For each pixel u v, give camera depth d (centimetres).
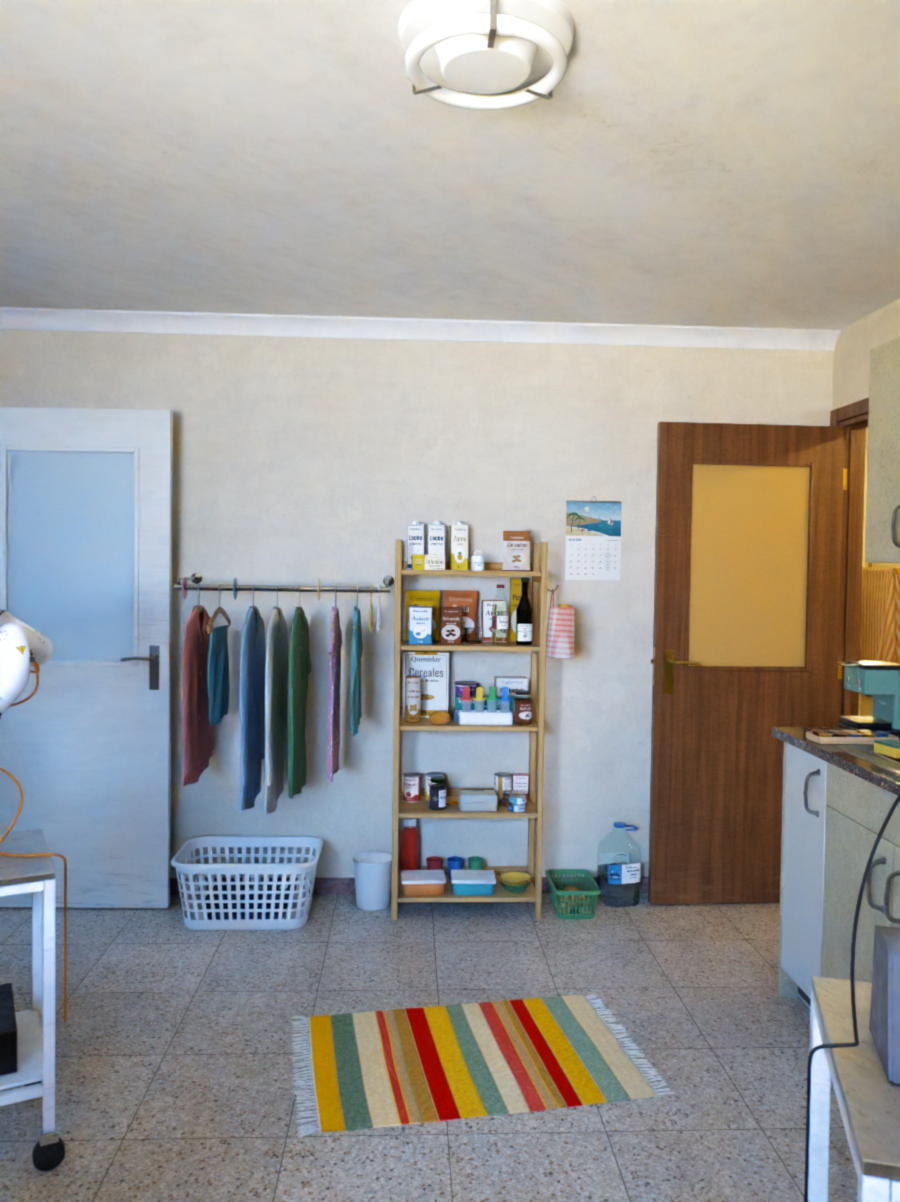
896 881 240.8
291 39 184.8
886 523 297.5
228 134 226.5
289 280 343.7
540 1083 259.2
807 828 294.4
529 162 239.8
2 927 363.8
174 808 401.7
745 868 399.2
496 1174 220.8
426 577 404.2
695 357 407.2
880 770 248.0
